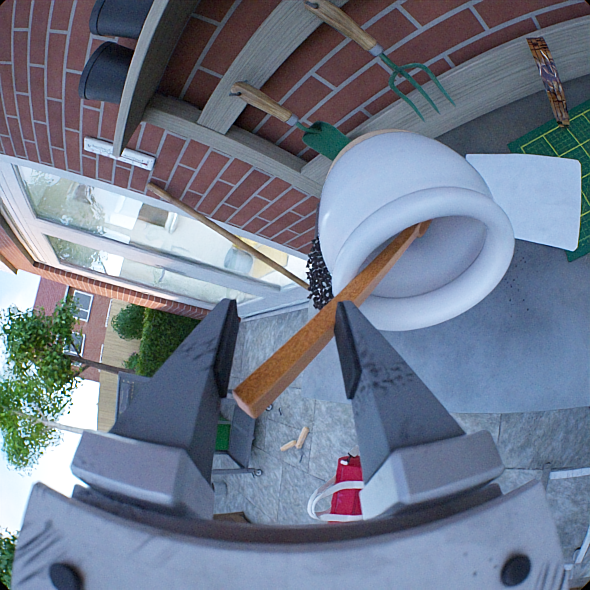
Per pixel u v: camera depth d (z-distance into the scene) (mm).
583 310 197
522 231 286
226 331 80
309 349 90
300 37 292
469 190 85
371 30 298
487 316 316
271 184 772
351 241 104
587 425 491
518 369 259
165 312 3120
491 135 338
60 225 1168
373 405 58
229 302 91
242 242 925
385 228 94
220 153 651
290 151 634
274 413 2114
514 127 297
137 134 560
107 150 586
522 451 693
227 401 1939
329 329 97
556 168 235
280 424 2013
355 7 258
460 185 90
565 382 199
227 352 77
